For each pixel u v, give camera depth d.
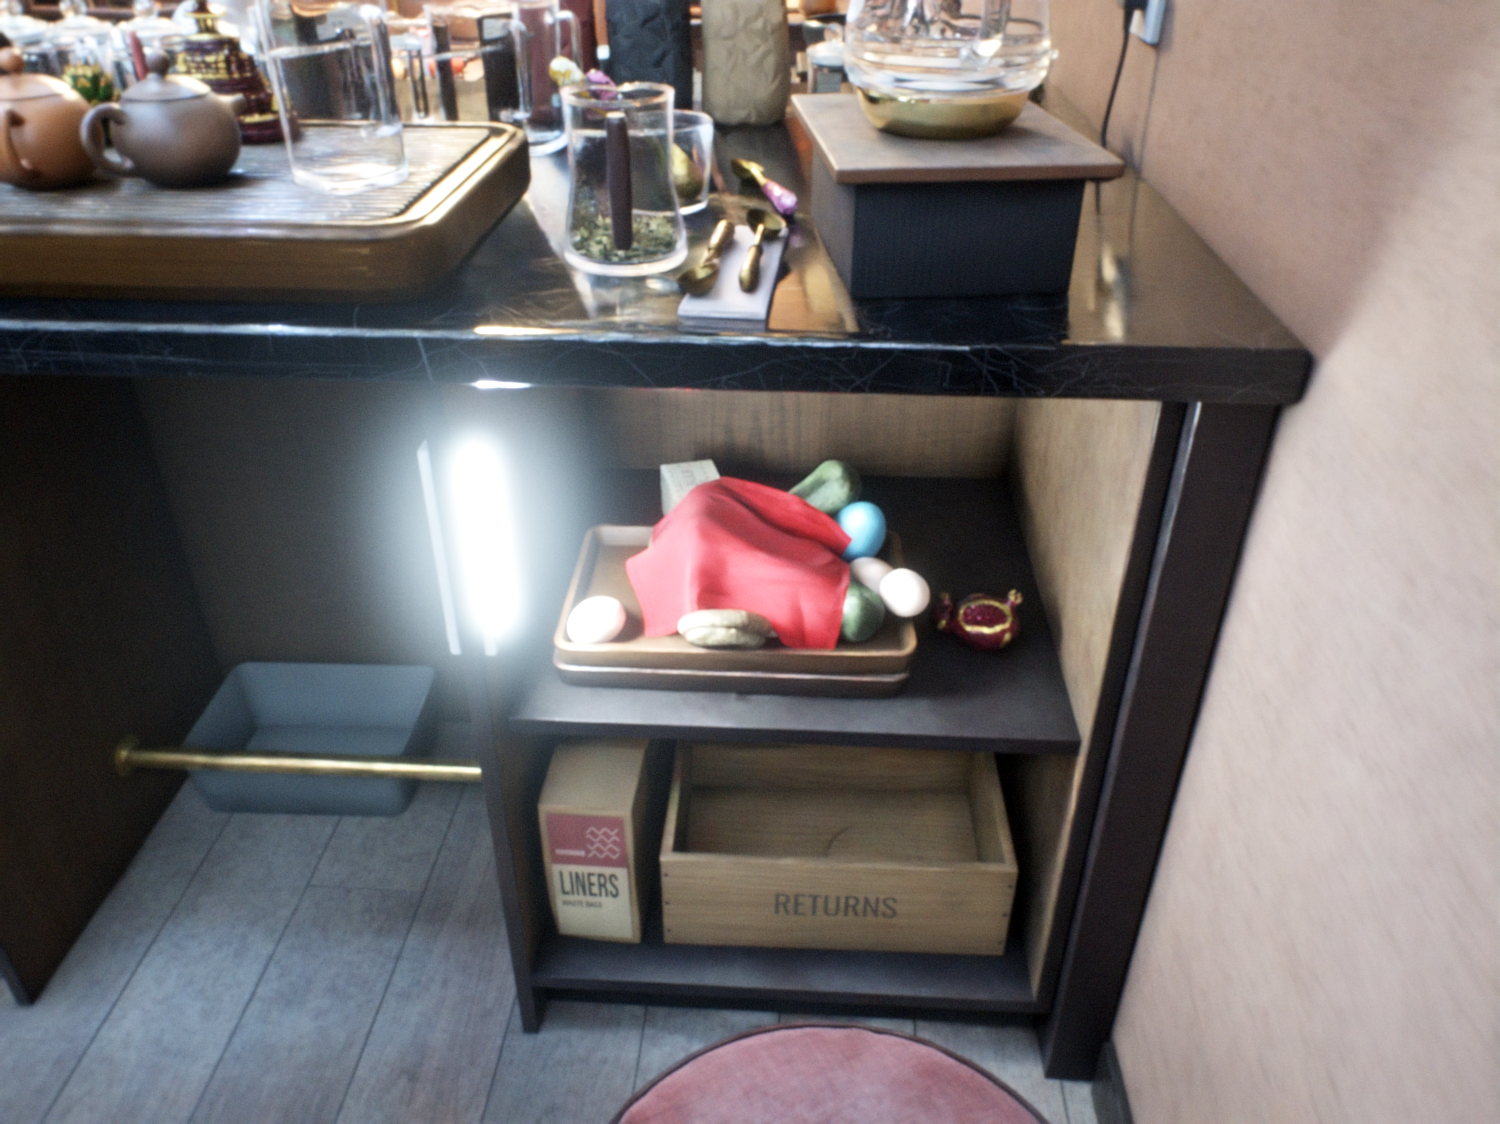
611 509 1.386
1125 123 1.239
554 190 1.106
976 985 1.208
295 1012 1.296
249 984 1.329
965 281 0.836
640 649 1.057
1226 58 0.938
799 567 1.084
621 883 1.204
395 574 1.589
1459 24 0.598
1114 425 0.951
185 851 1.505
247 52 1.009
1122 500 0.920
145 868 1.480
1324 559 0.733
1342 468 0.712
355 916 1.413
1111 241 0.961
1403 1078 0.619
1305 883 0.745
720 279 0.857
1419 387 0.625
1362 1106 0.662
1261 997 0.808
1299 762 0.759
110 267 0.818
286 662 1.685
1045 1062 1.220
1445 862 0.586
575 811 1.155
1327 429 0.734
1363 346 0.690
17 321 0.802
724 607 1.073
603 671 1.076
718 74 1.334
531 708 1.066
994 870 1.173
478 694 1.017
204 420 1.480
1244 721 0.855
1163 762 0.982
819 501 1.179
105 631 1.417
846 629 1.074
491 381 0.800
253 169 0.956
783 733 1.044
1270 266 0.834
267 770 1.450
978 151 0.808
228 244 0.804
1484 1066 0.547
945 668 1.117
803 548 1.136
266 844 1.516
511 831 1.117
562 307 0.825
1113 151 1.245
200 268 0.814
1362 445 0.687
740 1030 1.276
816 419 1.424
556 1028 1.278
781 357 0.777
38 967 1.311
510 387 1.060
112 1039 1.267
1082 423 1.062
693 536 1.080
